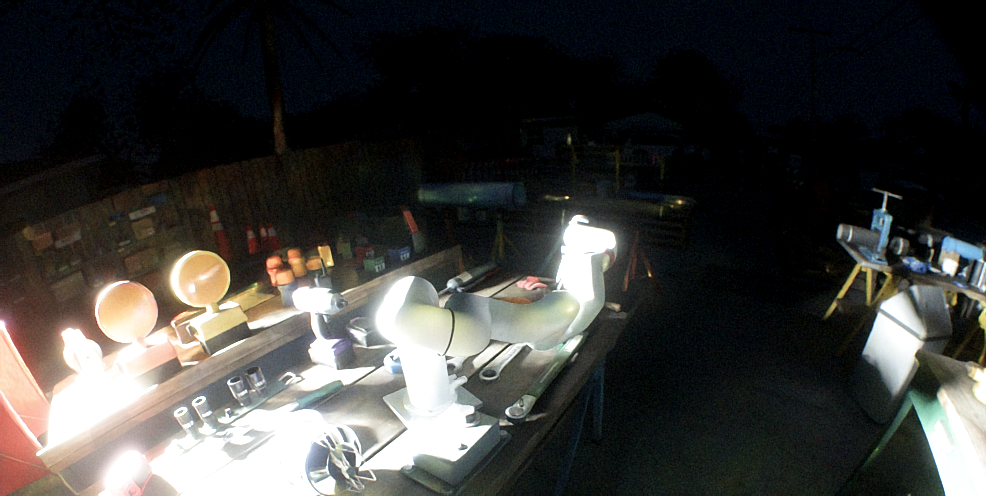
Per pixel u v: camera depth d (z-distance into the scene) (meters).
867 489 0.835
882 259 1.402
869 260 1.494
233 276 4.733
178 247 4.142
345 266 1.803
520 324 0.714
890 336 1.224
